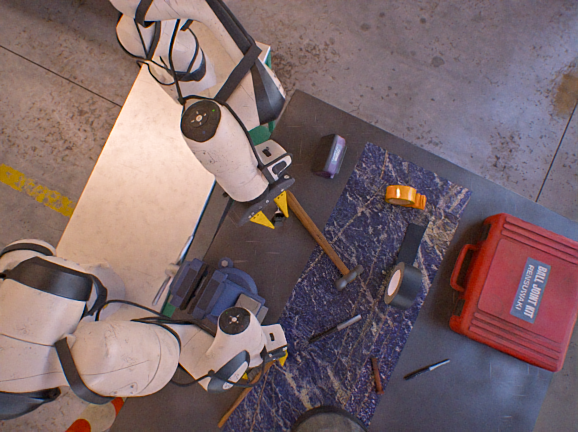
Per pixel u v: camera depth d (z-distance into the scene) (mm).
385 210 1125
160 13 556
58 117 2185
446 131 2167
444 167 1148
